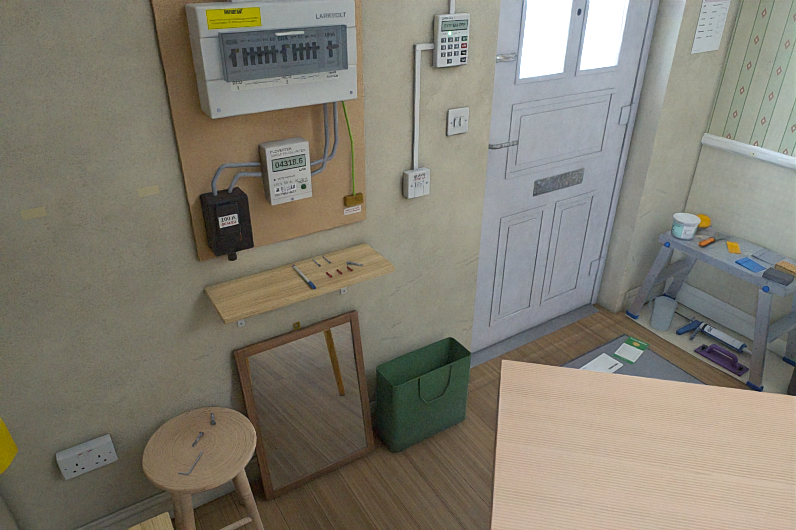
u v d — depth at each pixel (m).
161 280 1.557
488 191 2.289
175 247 1.539
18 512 1.612
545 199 2.504
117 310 1.524
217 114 1.348
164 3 1.270
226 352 1.773
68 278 1.419
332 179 1.705
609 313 3.016
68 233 1.375
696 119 2.664
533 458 1.197
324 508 1.956
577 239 2.757
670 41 2.363
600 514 1.078
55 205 1.333
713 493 1.119
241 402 1.890
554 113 2.301
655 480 1.147
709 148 2.762
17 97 1.203
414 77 1.719
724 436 1.252
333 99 1.496
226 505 1.962
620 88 2.466
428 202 1.968
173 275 1.570
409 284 2.086
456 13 1.709
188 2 1.296
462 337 2.388
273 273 1.709
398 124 1.765
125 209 1.425
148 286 1.544
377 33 1.597
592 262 2.911
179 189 1.479
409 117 1.776
